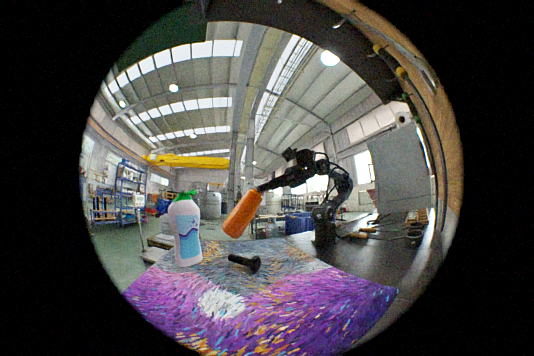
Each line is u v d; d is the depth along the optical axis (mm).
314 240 438
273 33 1438
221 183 20336
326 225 397
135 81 1790
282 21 122
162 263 153
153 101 4180
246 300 125
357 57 187
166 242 1223
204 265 223
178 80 4000
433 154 118
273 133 11019
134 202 801
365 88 3953
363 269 160
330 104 6133
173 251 238
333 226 399
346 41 142
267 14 97
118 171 1162
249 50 1626
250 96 3795
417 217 228
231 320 69
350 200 5799
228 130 11482
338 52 198
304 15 90
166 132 8095
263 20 118
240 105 3540
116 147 3251
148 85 2857
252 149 5313
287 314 90
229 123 10323
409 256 93
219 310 85
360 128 5215
